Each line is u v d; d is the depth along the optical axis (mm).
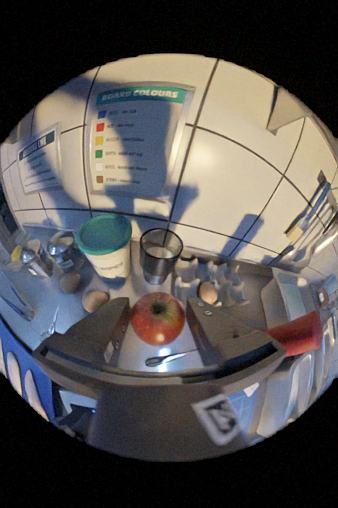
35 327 128
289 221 214
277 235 258
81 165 152
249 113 66
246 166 150
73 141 106
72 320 181
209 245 314
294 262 342
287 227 230
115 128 106
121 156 150
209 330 70
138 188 200
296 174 120
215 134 118
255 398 110
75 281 209
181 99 70
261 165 139
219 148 136
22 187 125
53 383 66
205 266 325
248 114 69
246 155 134
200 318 84
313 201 143
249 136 103
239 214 232
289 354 72
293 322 91
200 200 219
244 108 61
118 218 215
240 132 103
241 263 340
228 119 89
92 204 228
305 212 177
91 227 188
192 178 186
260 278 376
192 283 280
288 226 227
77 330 55
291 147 81
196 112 90
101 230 189
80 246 153
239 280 319
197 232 284
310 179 107
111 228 197
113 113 82
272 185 162
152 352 189
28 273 191
